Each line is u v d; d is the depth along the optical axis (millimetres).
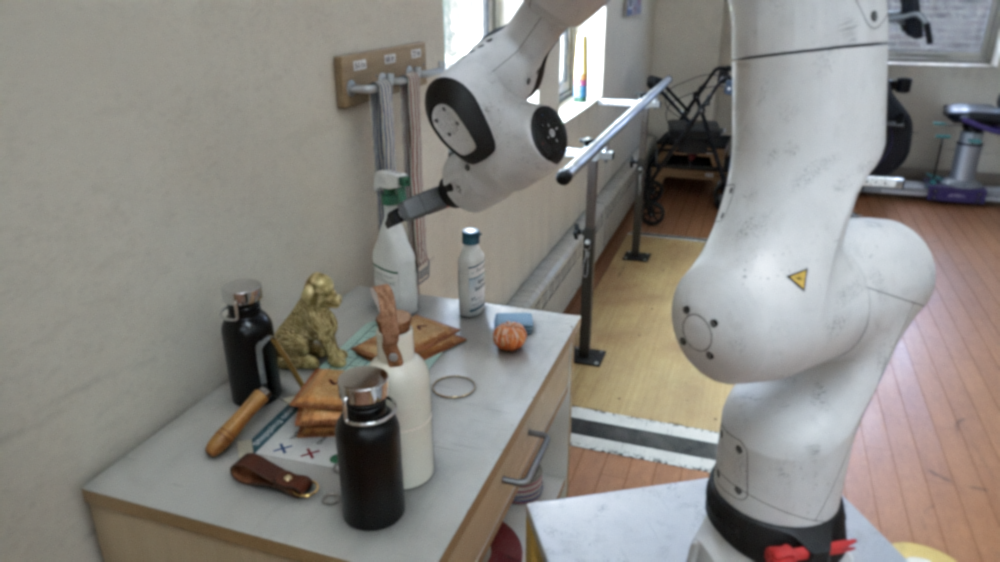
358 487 834
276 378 1121
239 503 904
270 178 1259
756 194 551
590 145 2268
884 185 2242
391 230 1359
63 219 887
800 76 522
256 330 1070
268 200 1261
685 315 555
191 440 1029
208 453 984
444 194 1026
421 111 1789
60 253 889
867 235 594
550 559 791
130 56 951
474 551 982
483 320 1387
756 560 640
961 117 4458
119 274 977
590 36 3702
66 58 865
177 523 893
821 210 530
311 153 1367
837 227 531
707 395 2549
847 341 566
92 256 933
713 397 2537
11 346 843
